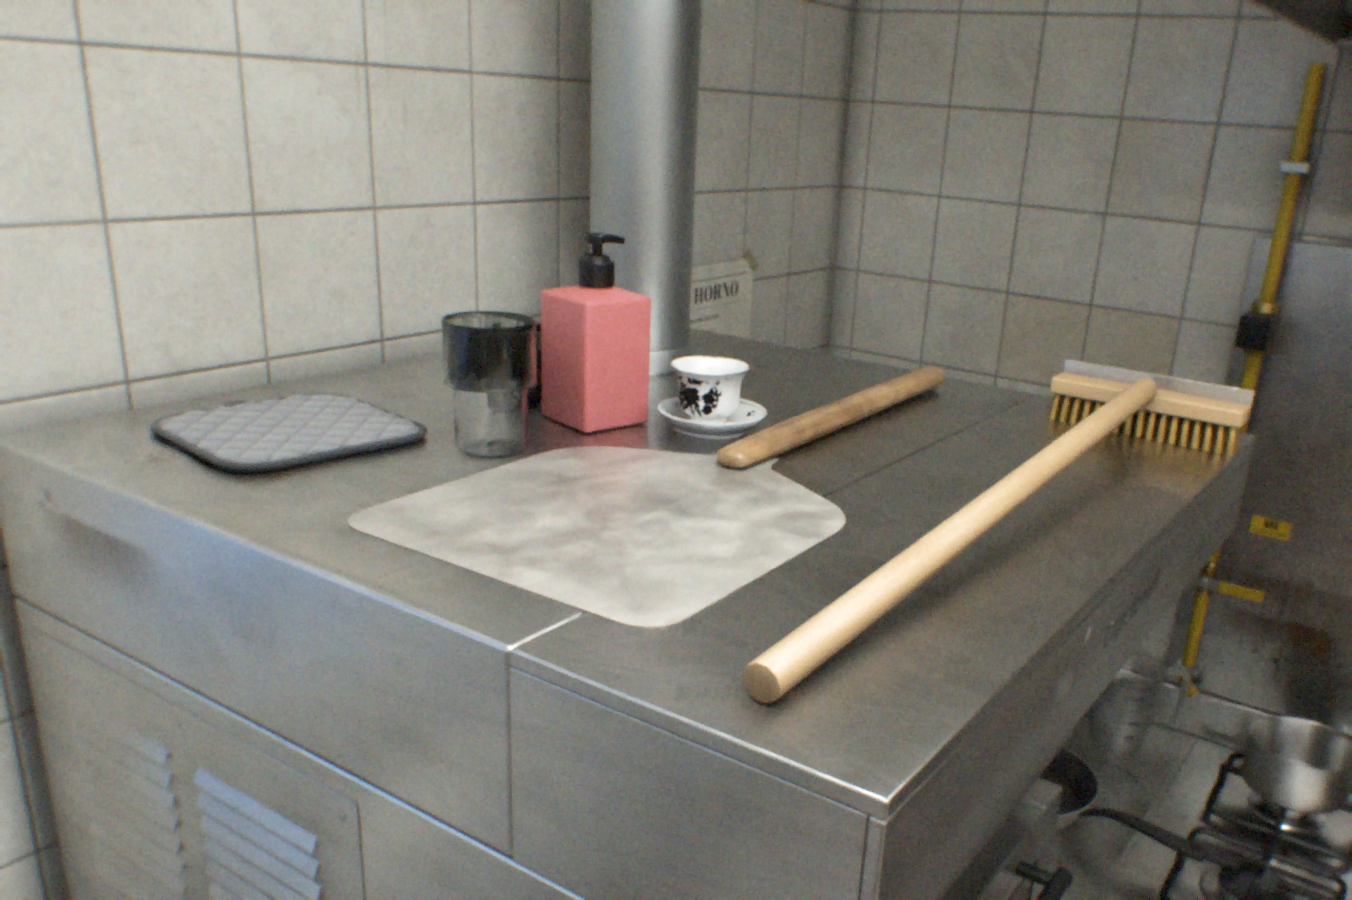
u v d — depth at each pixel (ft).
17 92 3.115
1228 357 5.986
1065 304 6.383
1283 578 6.105
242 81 3.645
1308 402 5.808
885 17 6.513
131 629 3.007
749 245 6.279
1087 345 6.376
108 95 3.312
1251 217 5.752
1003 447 3.725
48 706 3.418
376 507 2.837
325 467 3.116
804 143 6.495
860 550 2.782
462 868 2.463
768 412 3.958
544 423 3.655
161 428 3.250
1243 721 6.383
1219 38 5.617
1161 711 6.634
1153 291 6.106
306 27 3.777
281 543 2.598
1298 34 5.430
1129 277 6.155
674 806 2.048
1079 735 6.485
